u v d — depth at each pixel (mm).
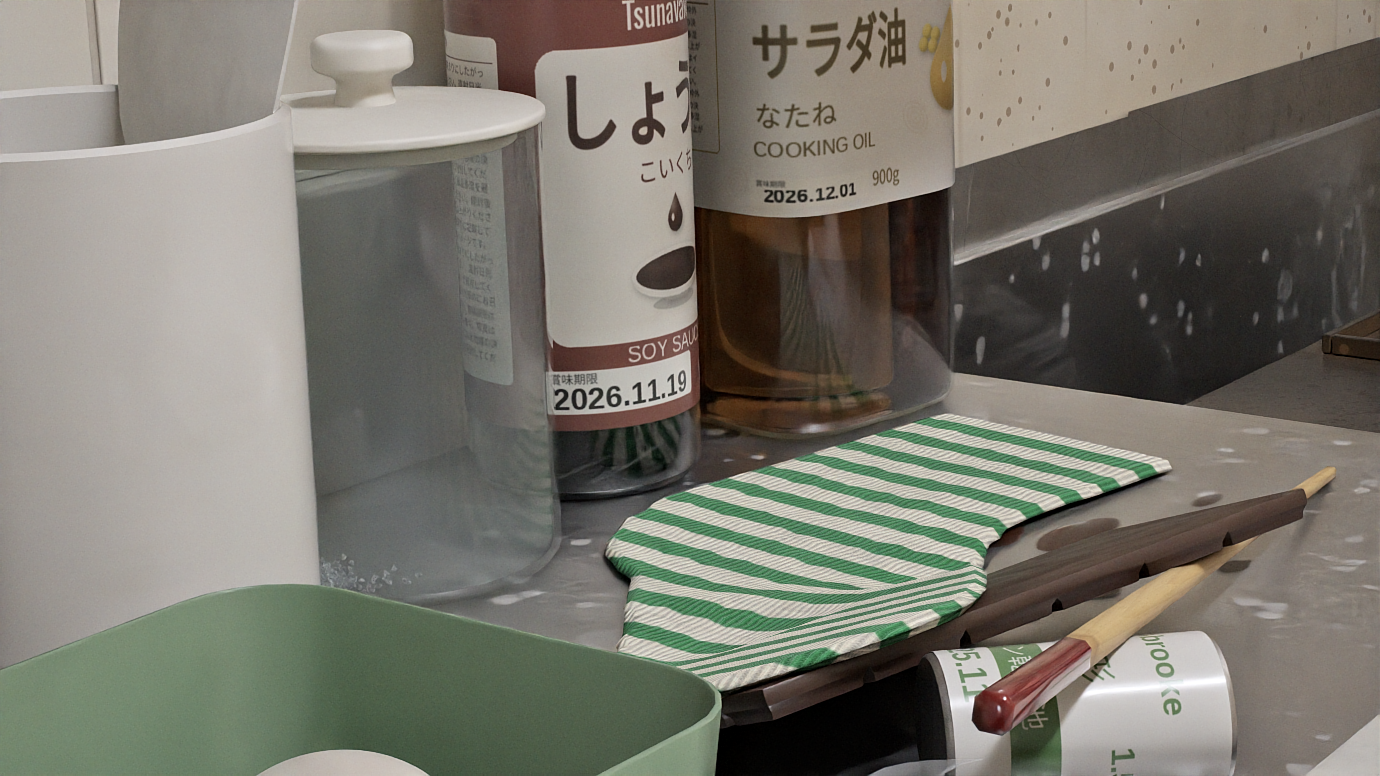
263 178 605
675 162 779
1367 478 786
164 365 591
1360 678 635
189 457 598
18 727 510
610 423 782
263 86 624
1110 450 809
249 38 625
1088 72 1162
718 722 477
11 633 599
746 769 595
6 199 573
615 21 755
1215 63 1253
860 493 776
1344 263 1358
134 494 594
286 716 553
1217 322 1255
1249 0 1272
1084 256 1149
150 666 535
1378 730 570
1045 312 1129
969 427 839
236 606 548
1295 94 1304
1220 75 1258
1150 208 1190
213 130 632
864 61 821
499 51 758
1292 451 815
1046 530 750
